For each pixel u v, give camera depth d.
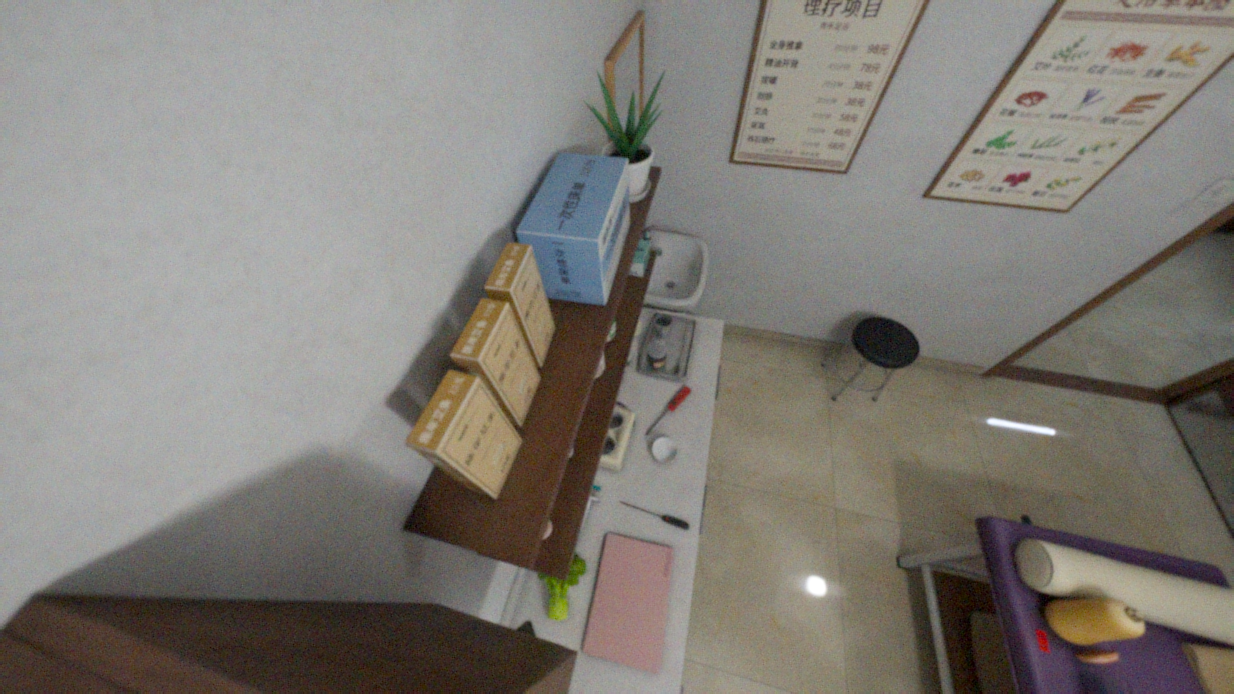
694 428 1.383
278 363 0.342
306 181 0.338
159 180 0.247
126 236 0.237
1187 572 1.210
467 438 0.453
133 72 0.227
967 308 2.026
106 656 0.204
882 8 1.186
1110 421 2.190
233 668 0.210
